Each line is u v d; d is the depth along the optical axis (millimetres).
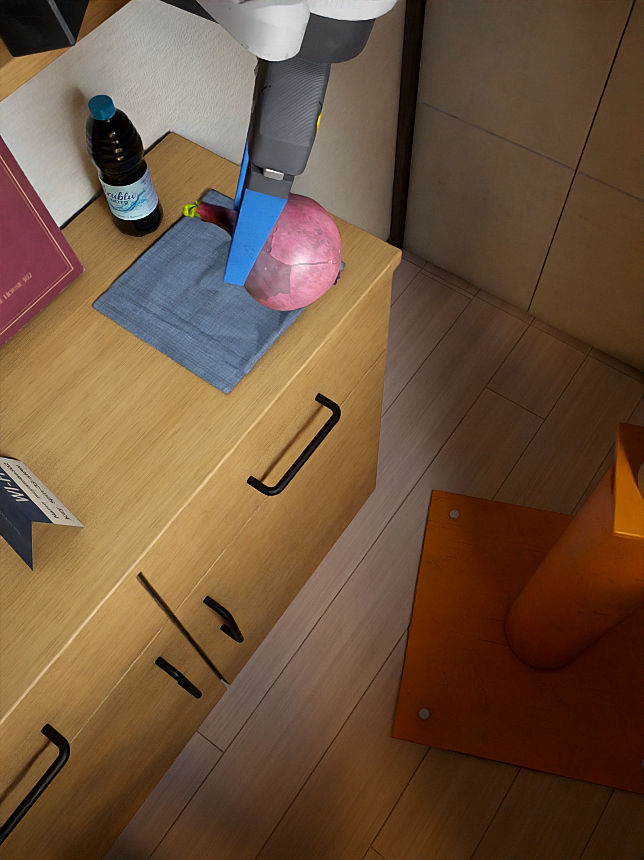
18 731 695
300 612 1491
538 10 1220
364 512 1584
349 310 838
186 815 1332
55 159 857
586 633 1166
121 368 811
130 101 907
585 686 1402
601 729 1368
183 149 959
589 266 1566
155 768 1170
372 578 1519
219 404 787
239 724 1399
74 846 1027
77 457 763
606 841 1297
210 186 929
